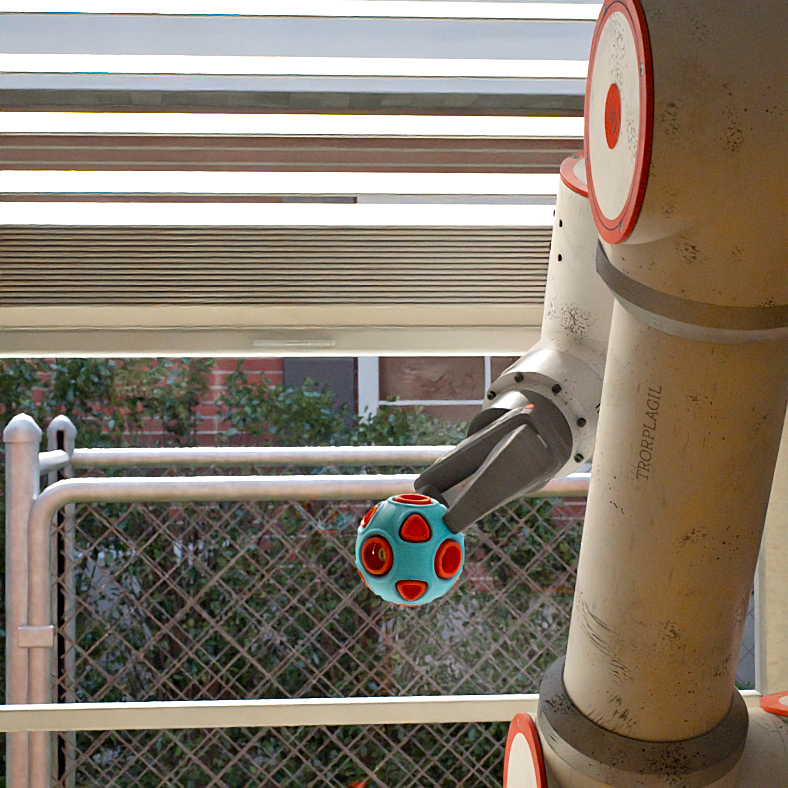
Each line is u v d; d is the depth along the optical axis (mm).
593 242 1262
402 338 1457
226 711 1503
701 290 886
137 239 1445
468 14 1476
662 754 1030
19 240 1434
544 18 1474
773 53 849
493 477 1159
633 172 859
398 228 1462
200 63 1472
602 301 1280
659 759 1030
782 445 1542
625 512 975
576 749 1042
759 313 891
